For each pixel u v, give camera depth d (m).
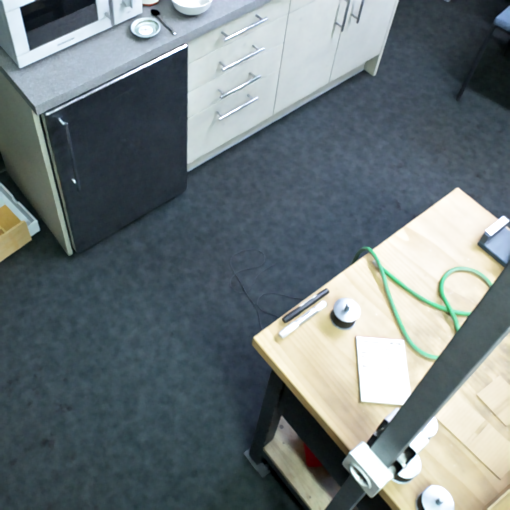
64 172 2.238
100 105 2.130
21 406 2.293
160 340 2.447
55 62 2.071
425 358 1.467
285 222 2.779
